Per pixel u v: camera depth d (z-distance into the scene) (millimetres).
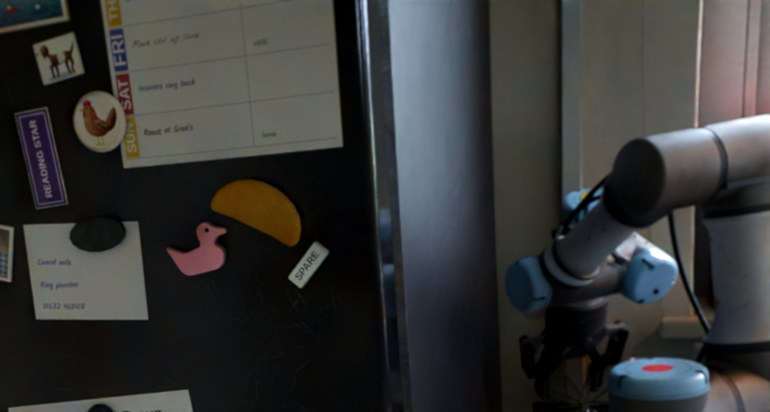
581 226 1217
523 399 1706
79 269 1092
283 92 965
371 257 981
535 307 1298
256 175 997
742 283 1147
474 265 1446
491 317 1583
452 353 1305
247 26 960
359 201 969
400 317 1063
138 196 1046
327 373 1028
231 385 1069
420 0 1123
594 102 1548
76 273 1095
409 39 1080
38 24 1026
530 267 1285
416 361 1122
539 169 1599
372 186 964
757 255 1137
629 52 1516
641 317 1609
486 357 1542
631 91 1529
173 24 983
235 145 995
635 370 1145
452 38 1285
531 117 1583
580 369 1645
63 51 1027
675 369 1133
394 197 1031
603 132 1555
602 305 1446
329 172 971
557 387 1681
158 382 1099
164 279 1062
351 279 993
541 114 1577
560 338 1502
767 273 1139
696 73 1497
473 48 1417
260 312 1035
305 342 1027
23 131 1068
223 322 1052
